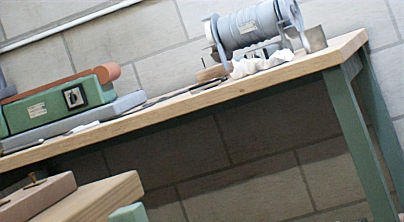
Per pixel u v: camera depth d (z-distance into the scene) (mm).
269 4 2805
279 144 3127
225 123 3188
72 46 3370
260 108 3141
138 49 3281
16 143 3007
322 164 3081
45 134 2967
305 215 3114
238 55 2856
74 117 2928
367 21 2995
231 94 2531
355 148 2454
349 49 2562
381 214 2443
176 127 3252
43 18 3403
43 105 2979
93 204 1086
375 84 2910
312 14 3055
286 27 2756
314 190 3097
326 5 3037
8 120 3028
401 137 2984
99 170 3369
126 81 3306
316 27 2589
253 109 3150
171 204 3280
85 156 3385
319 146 3080
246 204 3183
